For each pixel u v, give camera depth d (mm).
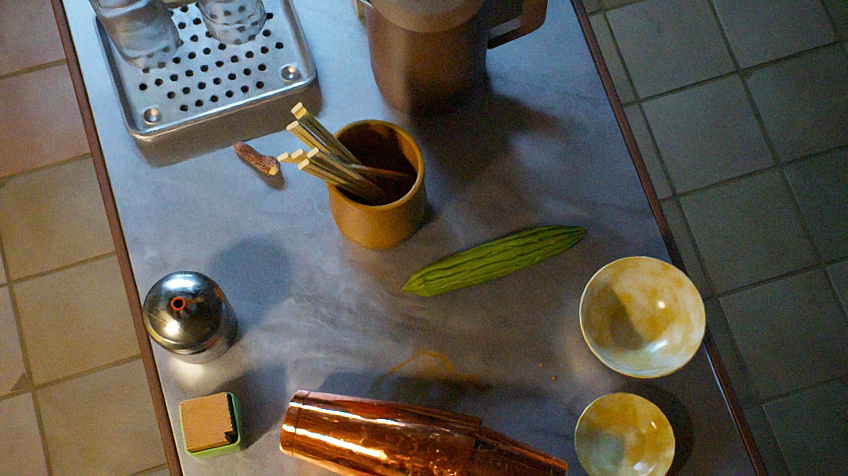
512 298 1206
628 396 1156
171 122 1254
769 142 2236
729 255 2172
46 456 2076
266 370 1186
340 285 1210
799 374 2110
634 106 2256
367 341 1194
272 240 1224
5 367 2119
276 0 1294
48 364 2120
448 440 1077
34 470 2068
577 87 1272
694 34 2298
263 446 1164
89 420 2091
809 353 2120
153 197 1238
